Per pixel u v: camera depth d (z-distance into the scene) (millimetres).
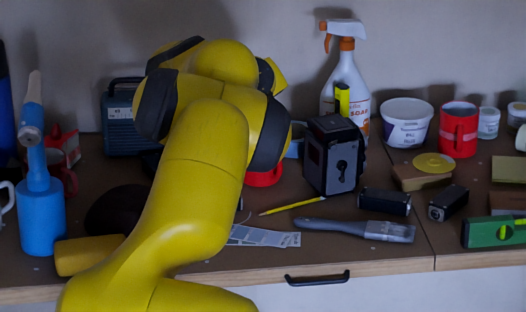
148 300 1492
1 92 2495
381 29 2711
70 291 1522
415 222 2392
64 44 2632
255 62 1791
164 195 1554
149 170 2530
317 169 2448
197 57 1783
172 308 1482
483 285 3064
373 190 2436
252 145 1697
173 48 1950
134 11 2618
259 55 2702
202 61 1773
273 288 2988
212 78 1752
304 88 2753
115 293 1503
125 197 2373
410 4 2693
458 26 2732
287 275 2263
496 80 2806
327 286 3006
